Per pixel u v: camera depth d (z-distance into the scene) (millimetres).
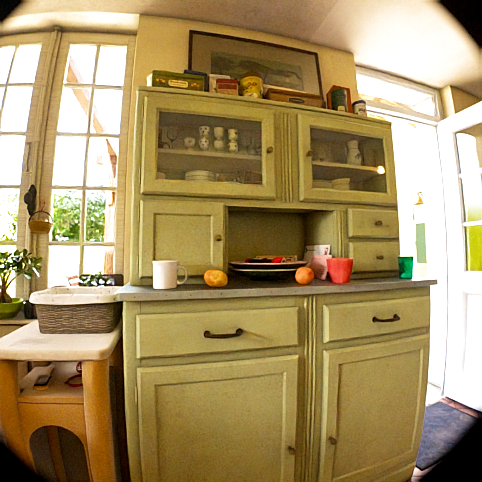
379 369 1025
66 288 1134
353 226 1201
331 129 1219
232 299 926
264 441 900
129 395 827
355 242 1205
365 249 1207
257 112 1135
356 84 1670
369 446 995
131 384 832
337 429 966
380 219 1238
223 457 864
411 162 2935
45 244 1339
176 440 835
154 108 1038
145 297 835
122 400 1106
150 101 1036
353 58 1685
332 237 1227
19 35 1358
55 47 1393
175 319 858
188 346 861
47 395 801
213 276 919
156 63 1384
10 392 742
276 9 1366
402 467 1047
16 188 1332
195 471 839
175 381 843
